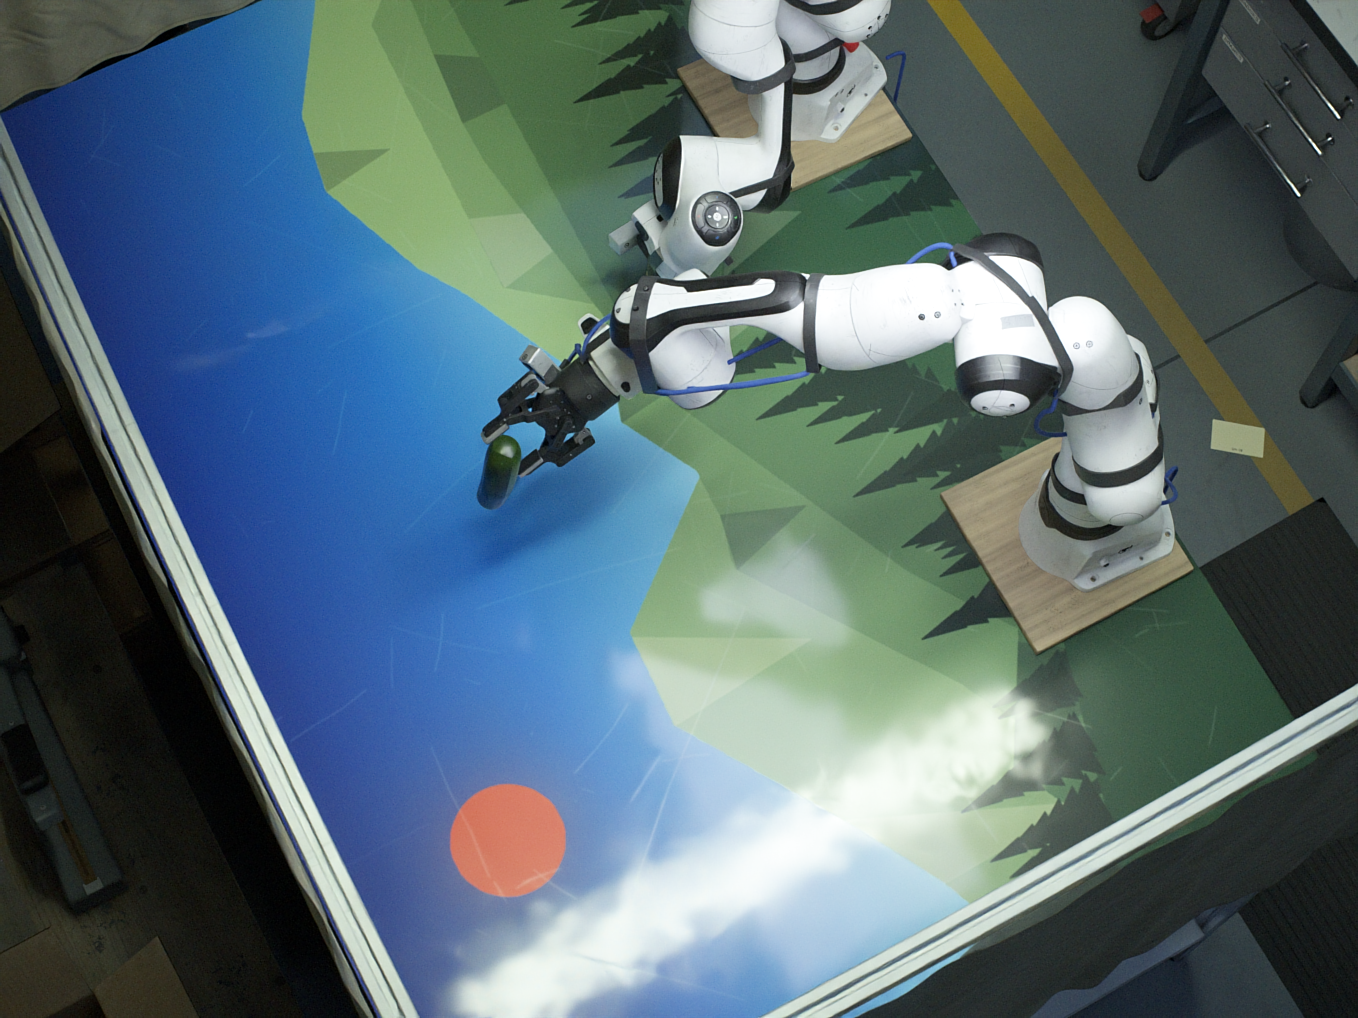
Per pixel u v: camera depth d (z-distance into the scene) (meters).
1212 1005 3.811
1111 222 4.440
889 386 3.267
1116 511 2.799
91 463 4.136
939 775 3.033
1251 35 3.879
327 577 3.111
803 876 2.969
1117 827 2.022
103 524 3.374
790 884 2.963
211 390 3.220
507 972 2.899
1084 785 3.035
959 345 2.593
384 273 3.308
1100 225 4.436
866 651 3.101
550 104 3.439
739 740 3.042
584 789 3.005
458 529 3.149
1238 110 4.035
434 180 3.376
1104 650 3.116
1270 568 4.143
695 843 2.981
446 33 3.486
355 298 3.289
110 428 2.141
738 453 3.214
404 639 3.079
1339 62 3.573
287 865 3.846
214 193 3.353
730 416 3.237
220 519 3.139
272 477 3.169
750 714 3.057
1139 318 4.354
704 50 2.840
